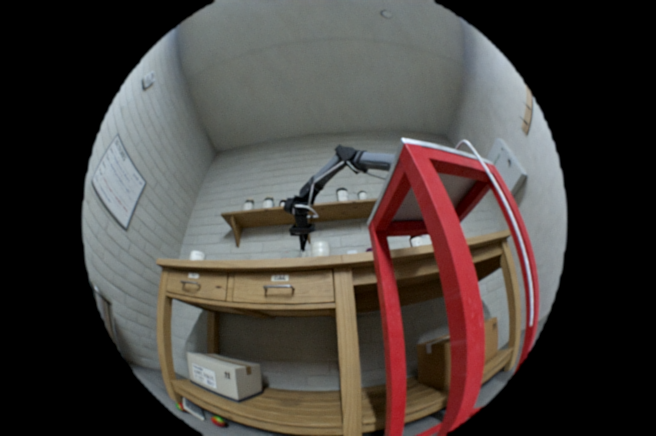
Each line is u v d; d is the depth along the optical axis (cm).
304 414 49.9
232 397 52.0
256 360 102.7
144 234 102.5
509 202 29.1
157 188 120.5
